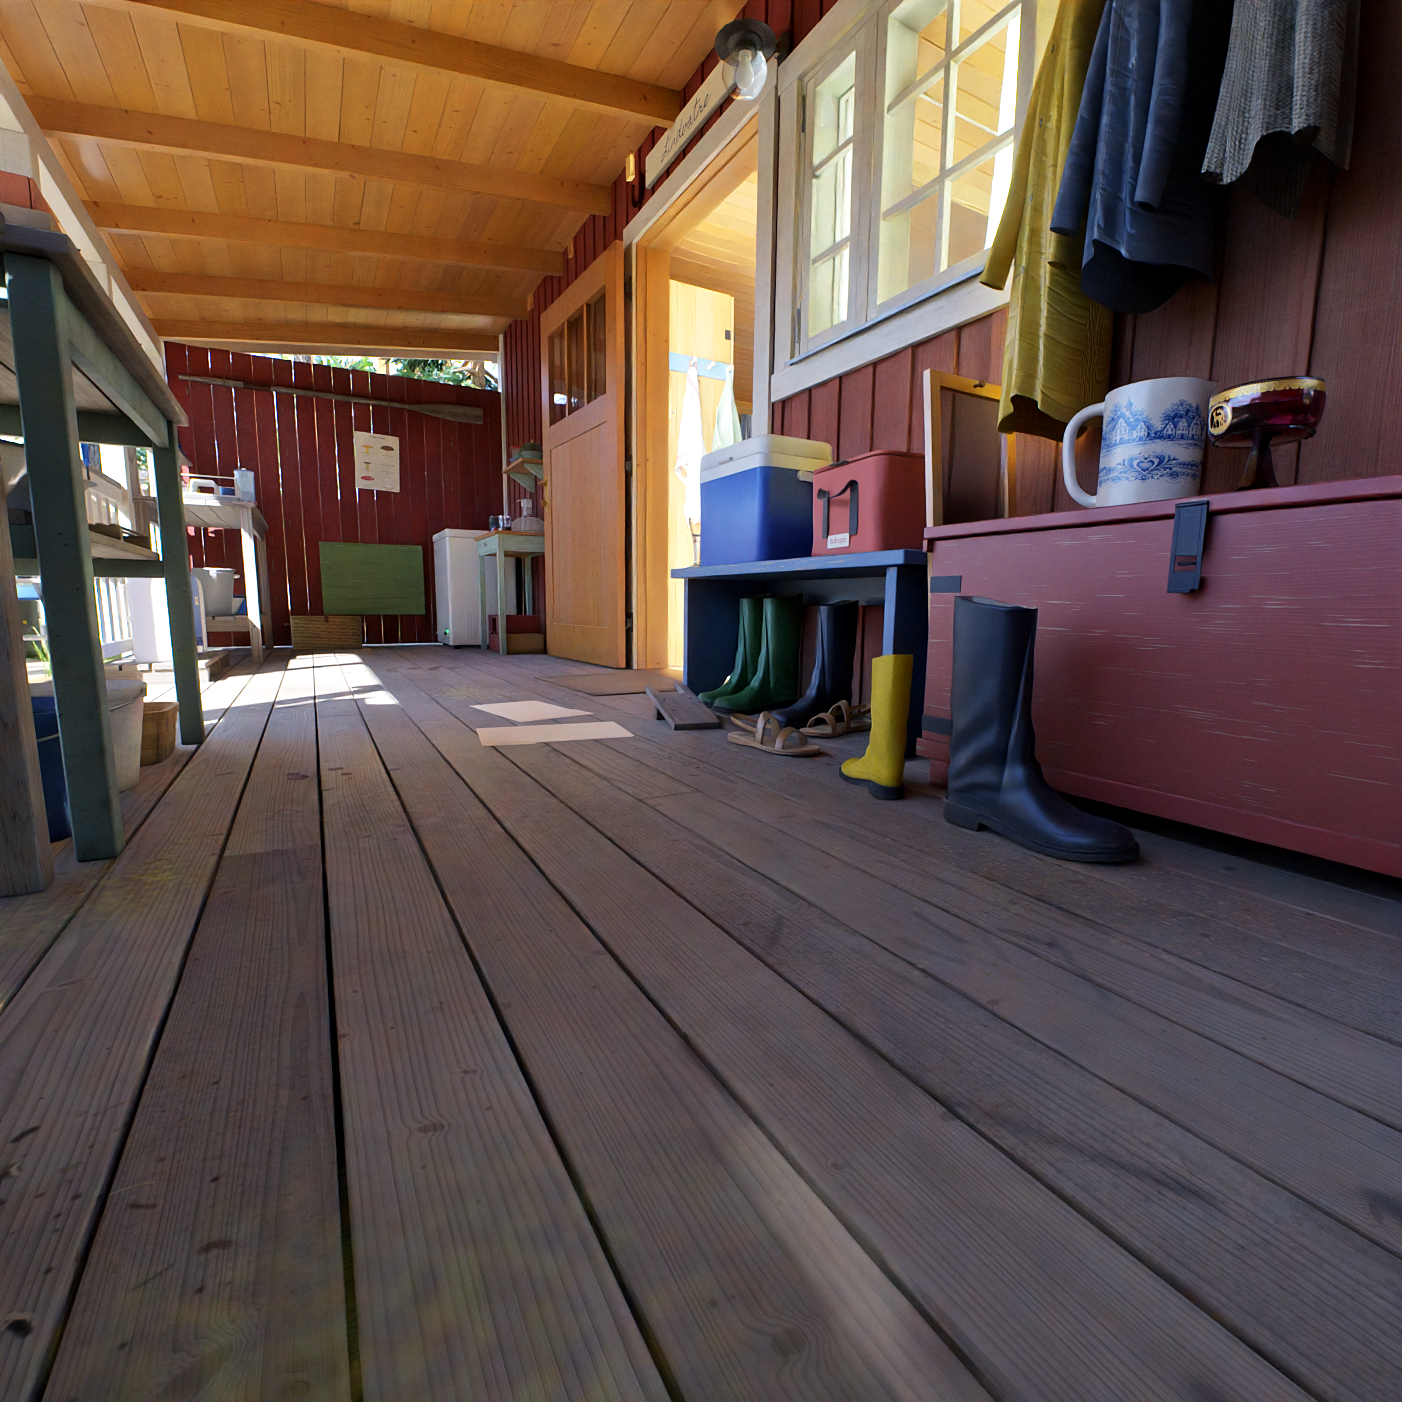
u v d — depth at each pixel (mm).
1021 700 980
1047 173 1233
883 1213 379
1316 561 783
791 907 768
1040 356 1274
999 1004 582
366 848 936
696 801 1178
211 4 2048
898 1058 511
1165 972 635
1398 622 725
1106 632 1000
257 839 966
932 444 1386
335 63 2434
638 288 3256
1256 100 952
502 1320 319
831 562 1577
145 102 2508
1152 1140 432
